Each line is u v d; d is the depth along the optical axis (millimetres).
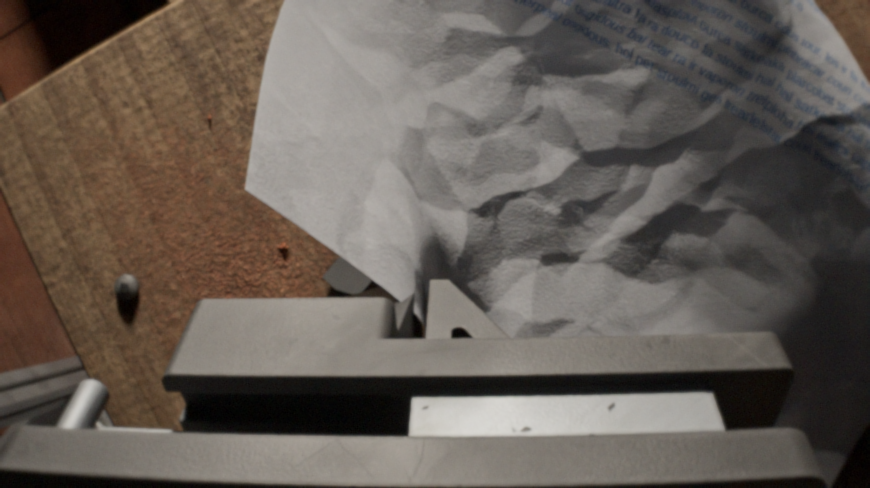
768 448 75
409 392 90
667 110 186
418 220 154
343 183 131
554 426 83
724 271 190
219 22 205
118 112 204
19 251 901
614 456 76
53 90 204
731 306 192
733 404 90
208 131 204
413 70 175
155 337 201
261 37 205
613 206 190
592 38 186
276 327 97
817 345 191
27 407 665
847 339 189
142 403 200
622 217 190
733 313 192
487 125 182
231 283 201
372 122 156
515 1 185
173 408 200
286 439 81
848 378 192
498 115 184
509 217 182
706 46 181
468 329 133
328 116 140
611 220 190
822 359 191
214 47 205
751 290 190
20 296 898
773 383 87
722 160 185
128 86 204
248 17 205
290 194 114
